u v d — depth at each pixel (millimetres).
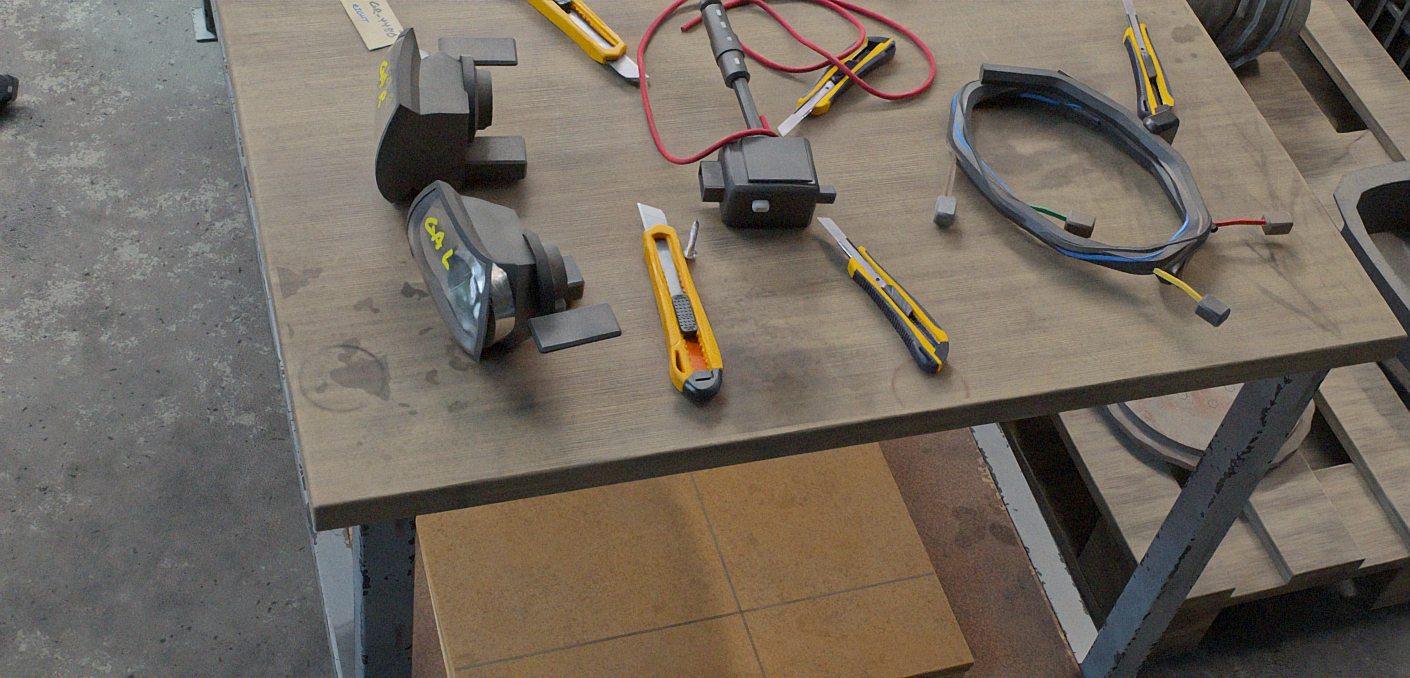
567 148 1439
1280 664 2183
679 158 1426
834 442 1314
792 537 1946
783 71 1529
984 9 1622
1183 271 1424
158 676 1975
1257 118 1578
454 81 1352
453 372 1282
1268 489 2166
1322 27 2754
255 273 2352
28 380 2198
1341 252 1485
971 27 1604
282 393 2237
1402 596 2249
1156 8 1657
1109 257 1410
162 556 2069
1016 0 1637
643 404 1287
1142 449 2179
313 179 1381
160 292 2311
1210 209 1496
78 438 2155
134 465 2141
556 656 1816
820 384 1320
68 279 2304
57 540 2064
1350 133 2639
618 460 1254
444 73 1352
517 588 1860
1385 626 2240
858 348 1348
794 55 1548
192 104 2529
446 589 1848
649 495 1956
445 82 1346
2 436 2142
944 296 1393
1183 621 2095
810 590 1907
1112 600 2141
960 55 1577
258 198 1362
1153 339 1394
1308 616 2233
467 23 1517
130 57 2571
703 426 1282
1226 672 2165
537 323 1247
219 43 2367
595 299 1343
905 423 1322
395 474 1221
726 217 1399
